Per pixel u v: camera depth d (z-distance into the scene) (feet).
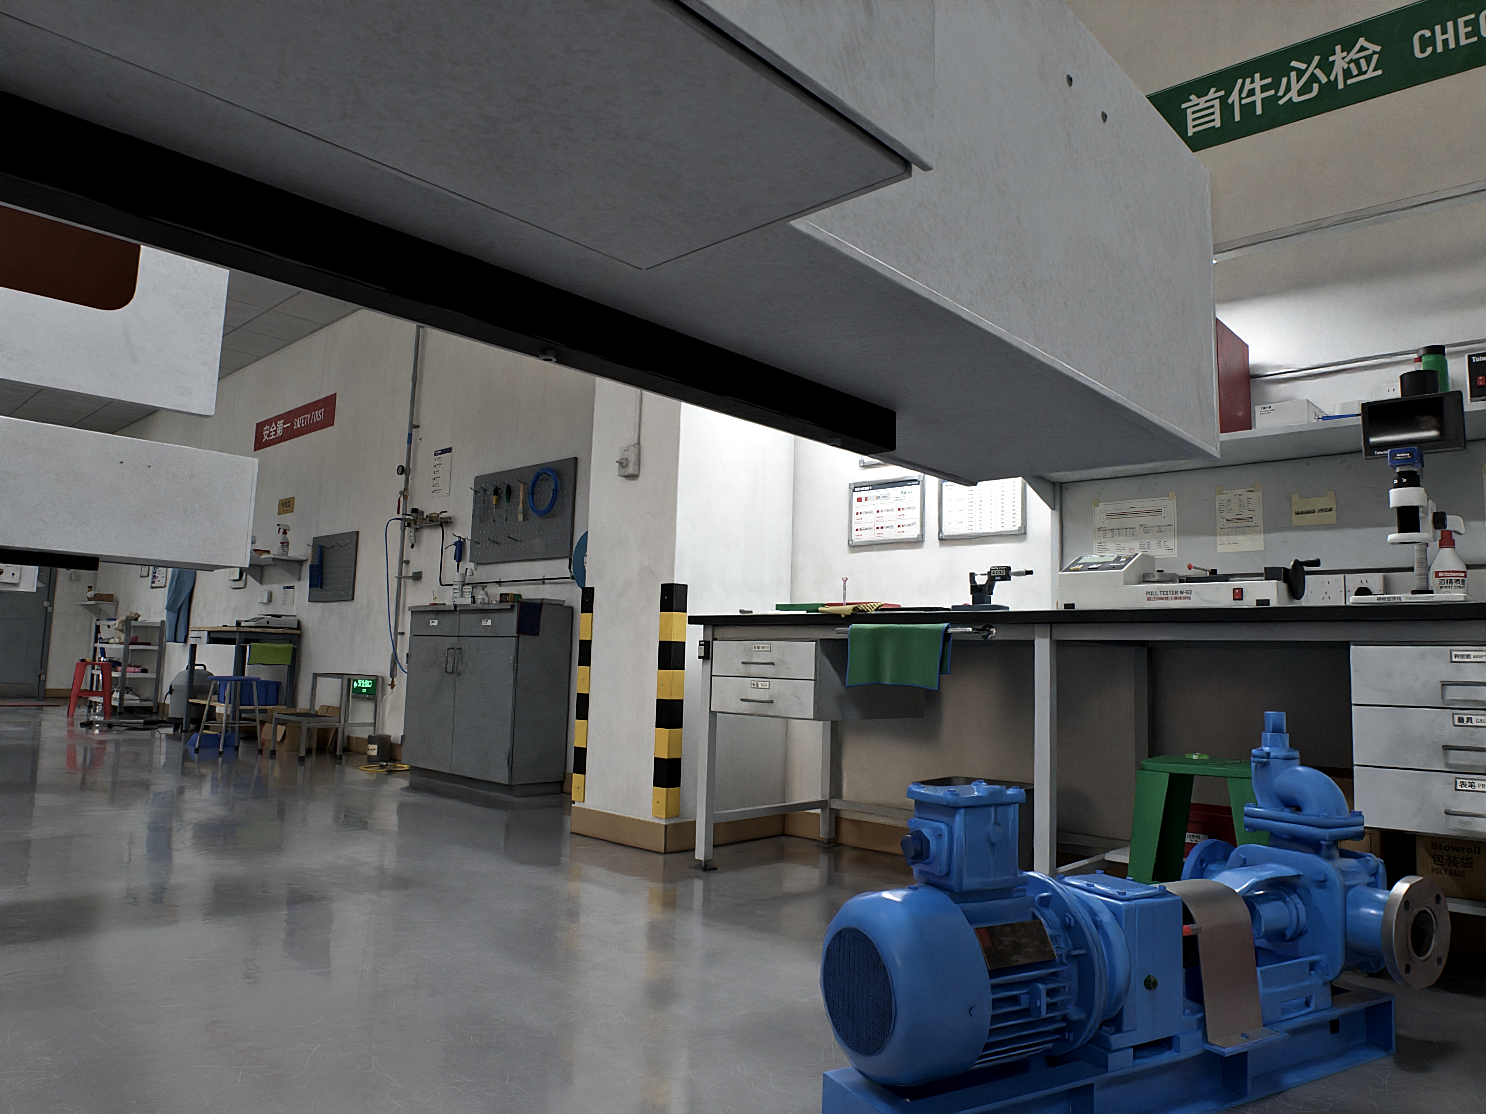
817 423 2.268
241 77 0.822
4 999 5.560
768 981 6.549
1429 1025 5.882
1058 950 4.184
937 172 1.770
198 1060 4.897
